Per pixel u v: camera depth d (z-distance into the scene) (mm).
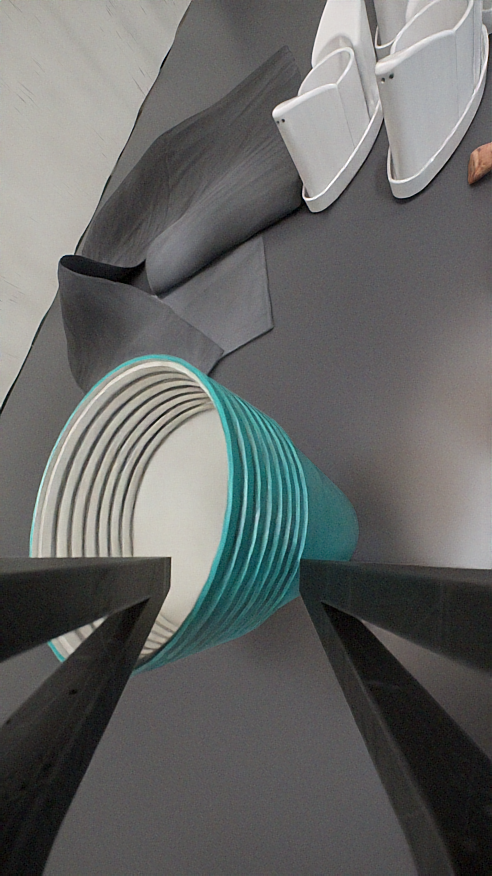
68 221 649
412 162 223
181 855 213
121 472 152
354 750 174
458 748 50
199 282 371
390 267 238
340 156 265
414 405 202
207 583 68
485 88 232
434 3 202
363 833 163
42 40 533
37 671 359
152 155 480
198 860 205
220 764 213
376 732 55
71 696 57
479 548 166
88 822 263
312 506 113
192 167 450
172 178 468
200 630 74
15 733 51
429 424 195
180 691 246
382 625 54
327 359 248
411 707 56
